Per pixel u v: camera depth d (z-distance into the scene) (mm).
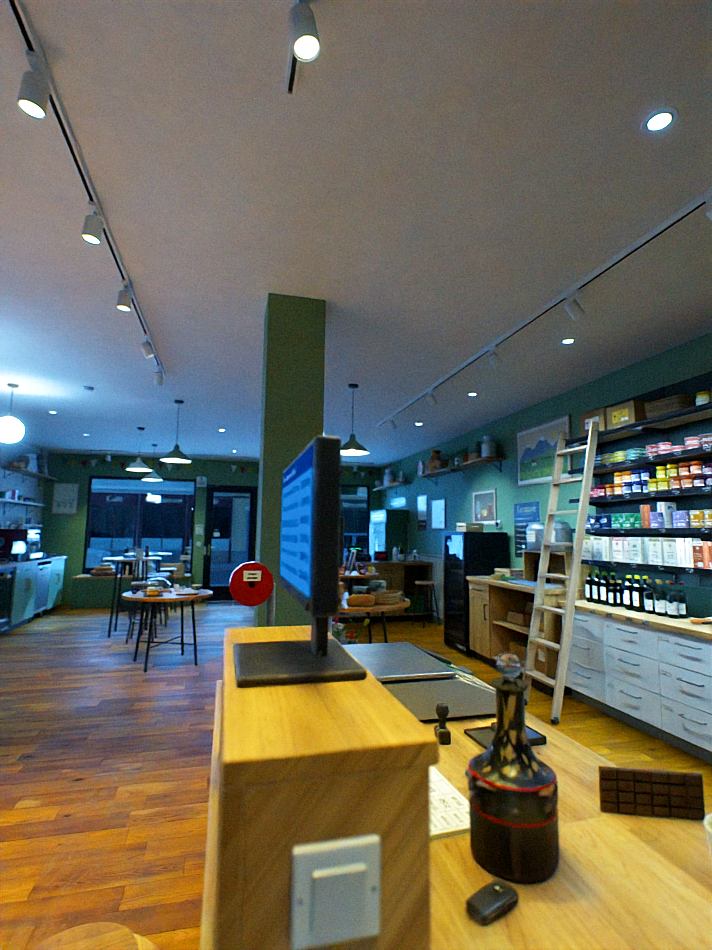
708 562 3226
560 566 4942
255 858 448
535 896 632
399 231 2388
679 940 564
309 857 448
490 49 1483
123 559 6468
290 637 979
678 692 3204
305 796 464
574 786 911
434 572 7970
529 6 1359
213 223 2340
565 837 756
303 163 1953
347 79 1587
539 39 1450
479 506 6644
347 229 2377
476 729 1160
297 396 2987
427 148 1870
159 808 2492
